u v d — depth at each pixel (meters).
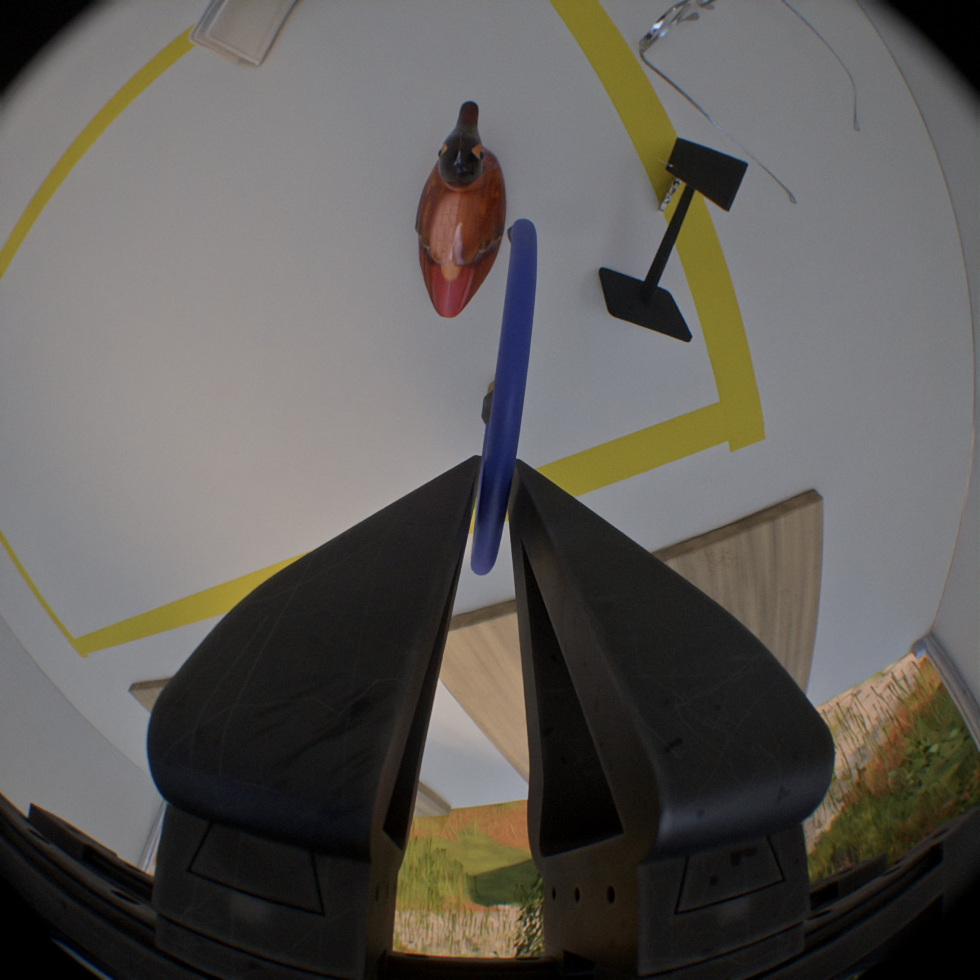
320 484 0.325
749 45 0.159
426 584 0.051
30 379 0.279
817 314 0.251
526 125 0.211
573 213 0.237
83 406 0.295
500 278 0.257
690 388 0.284
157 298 0.257
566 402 0.292
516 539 0.089
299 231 0.242
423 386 0.290
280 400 0.295
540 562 0.070
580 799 0.060
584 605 0.050
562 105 0.203
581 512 0.073
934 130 0.138
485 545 0.098
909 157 0.170
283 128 0.207
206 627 0.407
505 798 0.544
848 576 0.356
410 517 0.065
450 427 0.302
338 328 0.273
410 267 0.255
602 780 0.061
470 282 0.231
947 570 0.357
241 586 0.375
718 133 0.201
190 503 0.337
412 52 0.185
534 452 0.309
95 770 0.559
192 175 0.216
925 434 0.283
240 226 0.238
